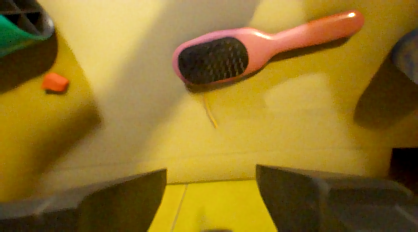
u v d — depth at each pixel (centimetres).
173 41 30.2
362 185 7.9
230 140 36.8
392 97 31.9
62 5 29.3
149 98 34.2
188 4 28.1
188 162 39.3
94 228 7.8
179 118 35.5
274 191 12.0
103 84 33.6
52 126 37.3
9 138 38.6
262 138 36.2
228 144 37.1
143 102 34.6
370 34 28.5
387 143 35.1
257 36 27.5
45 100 35.3
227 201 37.3
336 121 34.0
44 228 6.8
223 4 27.9
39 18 29.7
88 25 30.1
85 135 37.8
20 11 27.2
